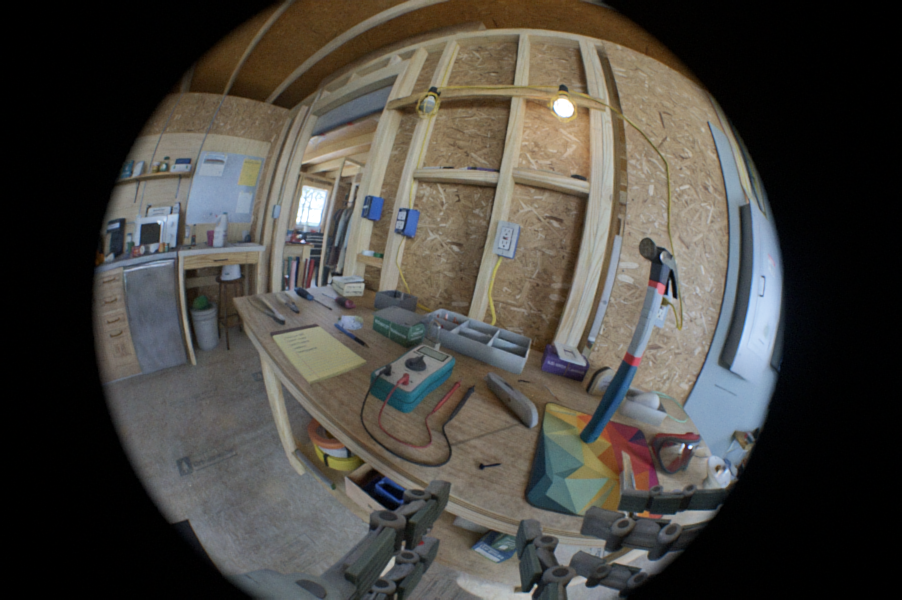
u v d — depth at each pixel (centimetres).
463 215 81.2
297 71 76.6
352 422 26.4
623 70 24.9
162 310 64.8
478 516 21.2
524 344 63.8
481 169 69.1
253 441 76.4
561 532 12.7
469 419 32.4
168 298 69.4
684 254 37.5
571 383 48.5
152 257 49.0
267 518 40.5
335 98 98.9
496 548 37.2
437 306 91.7
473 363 51.4
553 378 50.1
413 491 9.3
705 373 32.8
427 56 71.6
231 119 83.2
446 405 34.9
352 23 42.2
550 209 66.1
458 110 73.2
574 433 30.1
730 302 25.0
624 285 51.0
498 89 55.0
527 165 66.5
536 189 67.0
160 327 63.5
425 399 35.4
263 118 114.3
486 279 72.9
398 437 26.1
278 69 69.5
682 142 24.9
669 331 43.5
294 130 133.1
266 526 36.2
